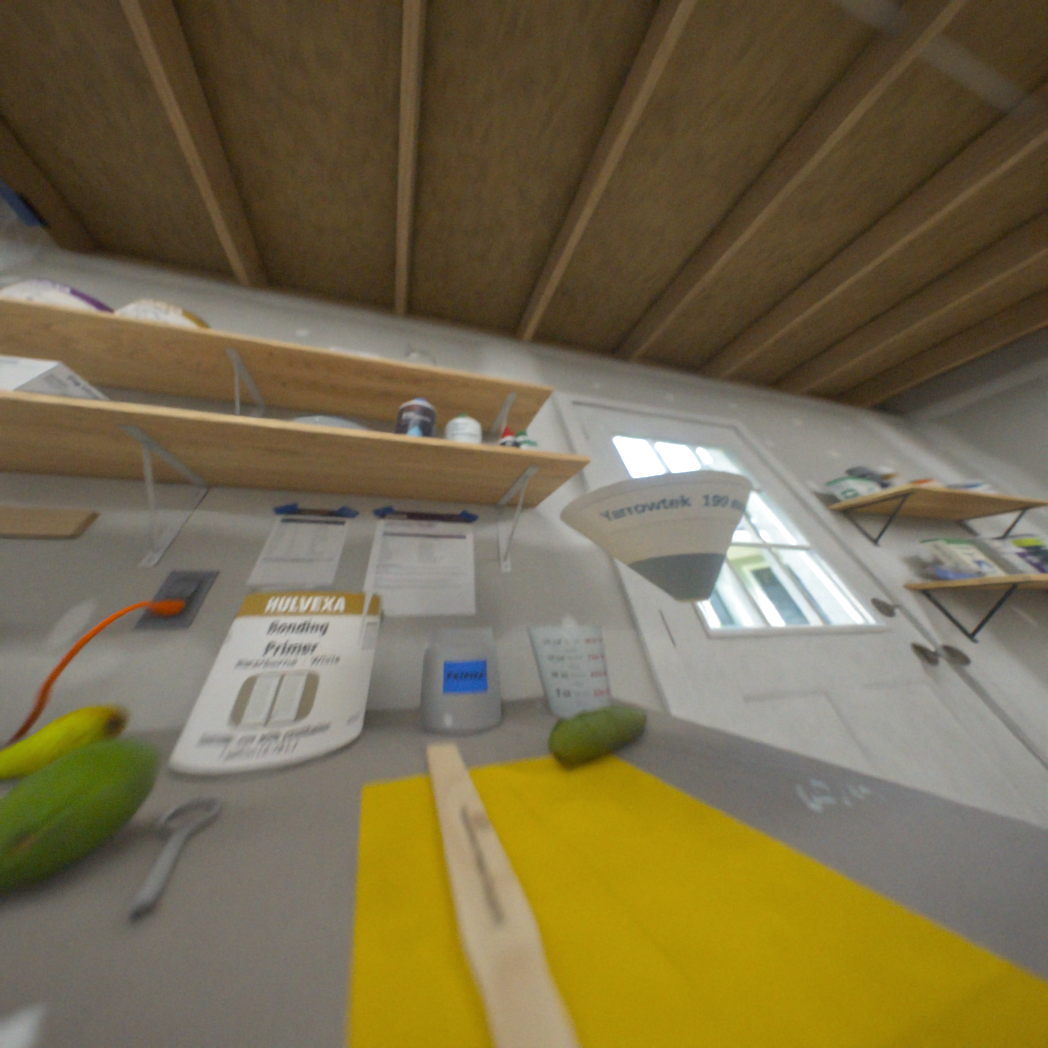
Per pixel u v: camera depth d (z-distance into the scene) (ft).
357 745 0.996
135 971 0.343
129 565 1.656
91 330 1.954
